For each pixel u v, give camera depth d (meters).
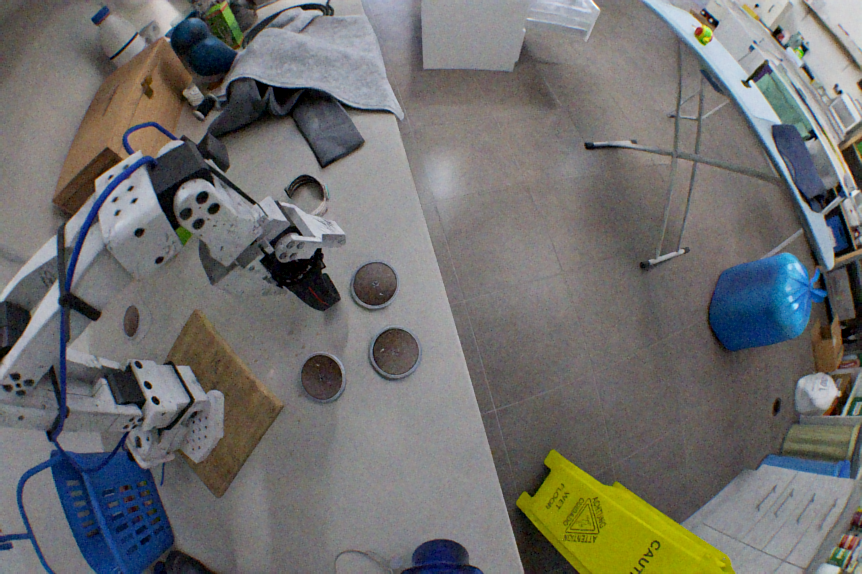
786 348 1.180
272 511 0.244
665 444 1.082
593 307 1.230
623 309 1.230
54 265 0.064
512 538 0.245
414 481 0.260
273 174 0.333
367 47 0.385
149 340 0.281
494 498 0.256
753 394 1.119
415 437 0.271
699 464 1.045
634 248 1.299
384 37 1.629
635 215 1.341
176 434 0.214
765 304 0.839
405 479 0.260
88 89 0.238
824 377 0.856
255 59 0.306
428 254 0.312
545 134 1.435
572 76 1.572
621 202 1.355
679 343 1.195
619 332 1.206
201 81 0.390
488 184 1.351
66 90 0.180
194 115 0.345
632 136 1.470
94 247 0.069
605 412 1.126
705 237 1.333
